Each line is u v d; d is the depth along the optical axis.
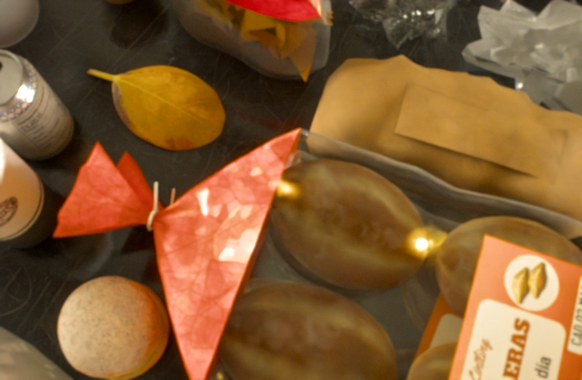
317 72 0.587
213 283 0.375
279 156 0.404
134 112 0.557
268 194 0.392
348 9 0.611
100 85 0.578
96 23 0.600
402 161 0.465
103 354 0.431
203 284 0.376
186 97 0.564
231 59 0.590
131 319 0.439
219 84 0.580
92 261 0.523
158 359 0.497
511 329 0.365
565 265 0.379
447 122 0.453
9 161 0.417
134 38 0.595
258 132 0.565
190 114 0.560
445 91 0.470
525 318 0.367
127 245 0.528
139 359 0.441
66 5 0.606
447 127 0.453
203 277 0.378
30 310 0.508
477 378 0.354
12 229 0.460
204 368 0.357
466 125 0.454
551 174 0.449
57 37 0.594
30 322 0.504
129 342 0.435
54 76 0.580
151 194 0.479
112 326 0.435
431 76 0.475
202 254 0.385
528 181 0.451
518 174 0.455
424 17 0.611
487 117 0.460
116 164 0.552
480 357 0.358
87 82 0.578
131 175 0.475
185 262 0.384
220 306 0.368
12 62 0.452
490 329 0.364
